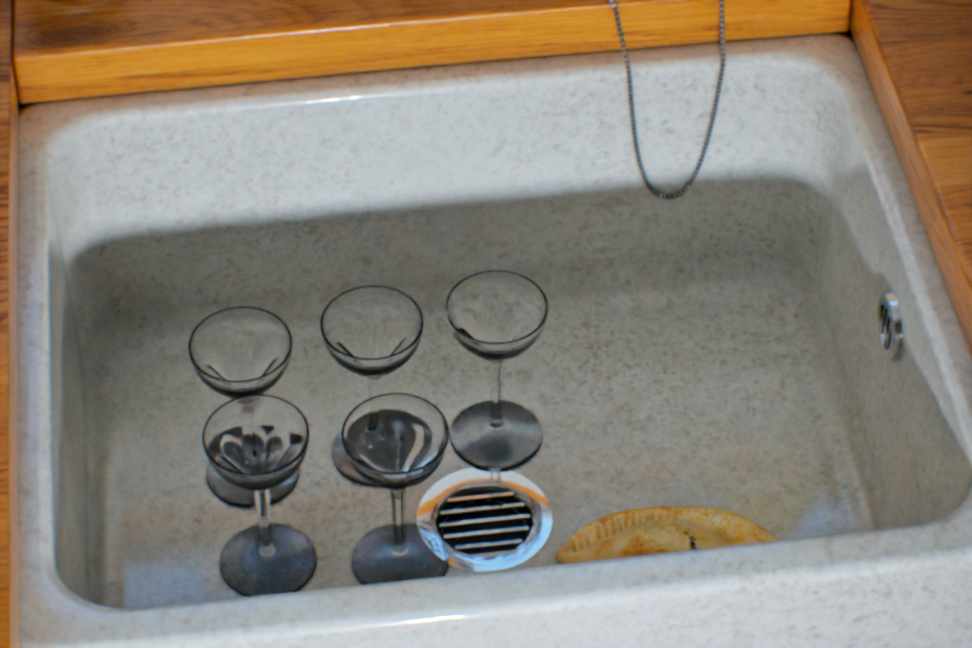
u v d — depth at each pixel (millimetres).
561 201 1695
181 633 1303
